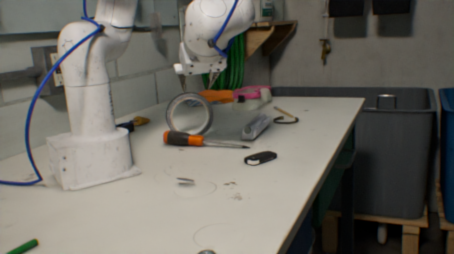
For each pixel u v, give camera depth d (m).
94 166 0.740
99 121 0.754
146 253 0.512
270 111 1.269
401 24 2.315
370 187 1.956
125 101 1.336
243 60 1.927
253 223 0.572
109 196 0.693
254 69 2.407
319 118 1.146
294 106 1.321
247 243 0.522
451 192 1.834
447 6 2.210
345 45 2.456
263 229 0.554
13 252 0.516
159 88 1.513
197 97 0.991
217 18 0.658
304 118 1.156
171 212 0.621
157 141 1.009
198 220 0.590
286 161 0.815
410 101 2.334
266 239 0.529
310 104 1.338
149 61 1.449
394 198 1.927
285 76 2.641
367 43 2.407
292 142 0.938
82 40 0.690
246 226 0.565
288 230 0.550
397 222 1.937
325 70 2.536
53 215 0.633
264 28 2.076
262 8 2.015
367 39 2.402
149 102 1.459
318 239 2.267
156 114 1.320
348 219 1.468
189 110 1.352
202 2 0.663
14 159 0.928
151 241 0.540
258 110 1.293
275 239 0.527
